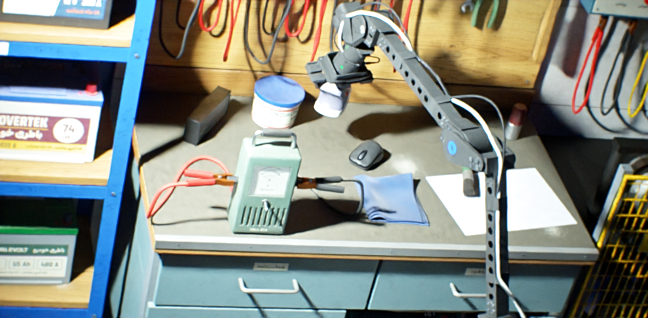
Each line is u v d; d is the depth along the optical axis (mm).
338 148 3729
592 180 3980
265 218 3381
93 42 3265
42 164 3473
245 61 3759
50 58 3491
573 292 3780
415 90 3305
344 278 3516
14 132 3427
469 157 3127
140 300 3536
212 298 3471
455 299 3627
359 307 3579
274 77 3761
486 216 3155
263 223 3389
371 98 3902
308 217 3492
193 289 3443
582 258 3612
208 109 3626
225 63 3751
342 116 3841
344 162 3689
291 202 3523
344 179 3422
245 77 3787
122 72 3725
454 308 3644
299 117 3798
